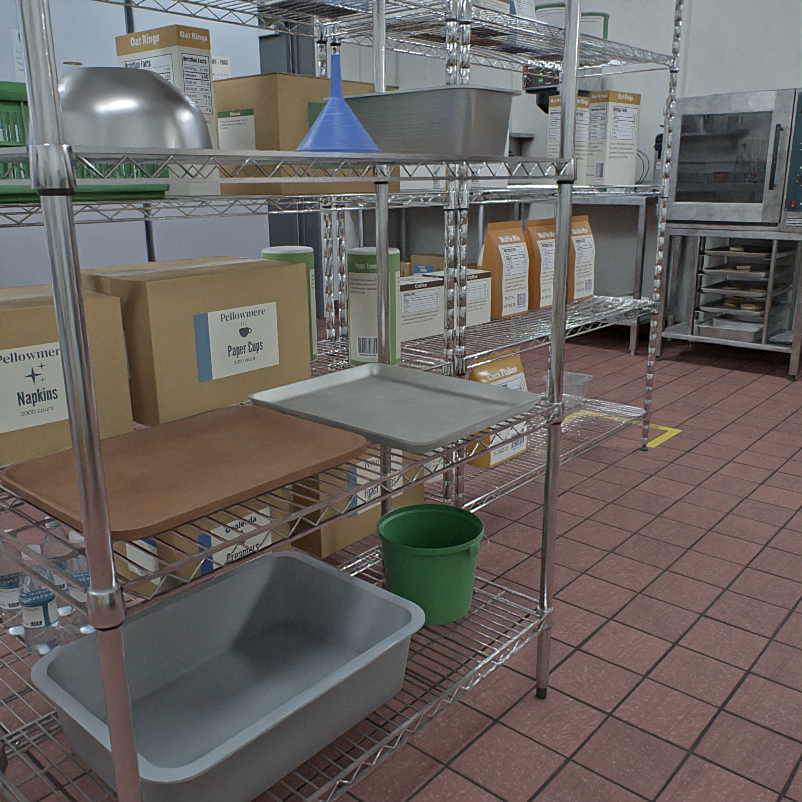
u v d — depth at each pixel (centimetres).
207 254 404.3
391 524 155.2
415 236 624.2
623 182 269.1
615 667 166.8
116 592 77.4
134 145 82.4
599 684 161.4
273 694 126.8
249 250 424.0
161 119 83.8
